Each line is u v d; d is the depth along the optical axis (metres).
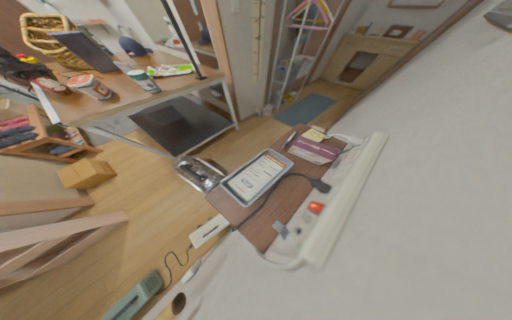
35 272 0.634
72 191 0.964
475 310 0.054
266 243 0.236
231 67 0.896
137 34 1.387
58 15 0.612
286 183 0.314
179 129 1.249
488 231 0.068
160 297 0.672
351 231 0.132
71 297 0.675
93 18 1.313
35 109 1.154
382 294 0.078
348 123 0.766
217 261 0.428
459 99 0.175
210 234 0.641
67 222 0.659
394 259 0.088
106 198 1.007
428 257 0.077
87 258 0.776
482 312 0.053
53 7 1.119
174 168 0.845
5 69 0.446
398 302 0.071
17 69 0.455
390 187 0.140
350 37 1.774
